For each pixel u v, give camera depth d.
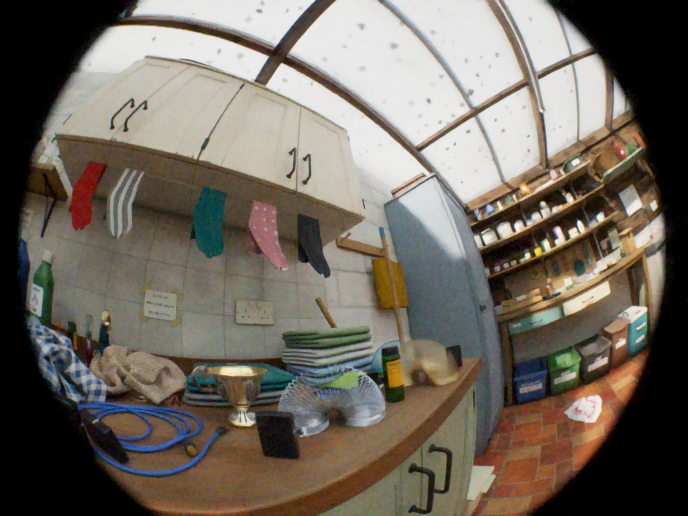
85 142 0.148
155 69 0.315
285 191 0.602
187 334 0.482
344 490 0.085
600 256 0.758
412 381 0.339
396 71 0.878
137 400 0.136
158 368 0.234
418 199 1.383
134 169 0.336
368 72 0.897
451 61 0.740
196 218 0.412
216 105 0.494
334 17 0.548
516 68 0.597
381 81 0.954
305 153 0.708
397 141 1.290
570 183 1.046
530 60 0.421
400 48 0.724
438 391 0.265
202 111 0.450
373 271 1.152
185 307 0.510
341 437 0.171
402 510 0.104
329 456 0.129
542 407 0.641
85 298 0.239
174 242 0.549
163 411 0.145
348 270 1.093
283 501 0.057
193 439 0.114
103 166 0.225
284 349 0.578
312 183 0.668
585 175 0.880
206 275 0.600
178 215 0.585
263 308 0.693
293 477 0.091
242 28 0.512
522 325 1.129
